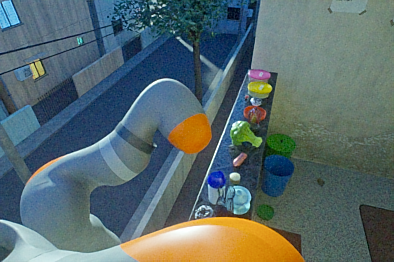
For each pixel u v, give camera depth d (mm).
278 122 2423
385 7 1650
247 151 1388
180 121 633
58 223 622
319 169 2482
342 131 2262
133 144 646
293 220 2051
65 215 631
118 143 643
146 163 687
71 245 673
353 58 1887
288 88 2190
